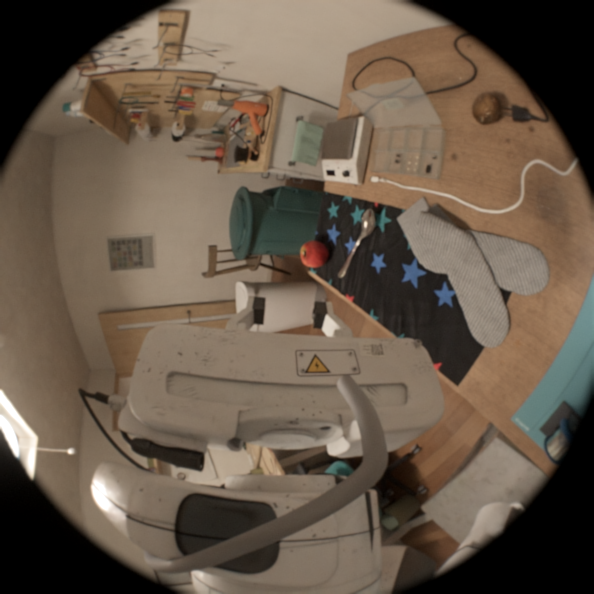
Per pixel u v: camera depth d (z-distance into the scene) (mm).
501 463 281
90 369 2081
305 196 1331
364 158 442
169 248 2057
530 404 188
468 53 160
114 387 2013
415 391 123
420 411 106
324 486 74
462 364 309
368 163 451
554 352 167
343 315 1693
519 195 198
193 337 141
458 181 285
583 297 126
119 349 2100
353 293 543
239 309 1700
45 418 875
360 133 410
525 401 198
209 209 2075
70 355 1612
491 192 239
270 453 1285
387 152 399
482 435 653
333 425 103
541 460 140
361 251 506
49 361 1172
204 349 136
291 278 2340
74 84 379
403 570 53
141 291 2092
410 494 977
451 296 327
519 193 197
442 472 905
